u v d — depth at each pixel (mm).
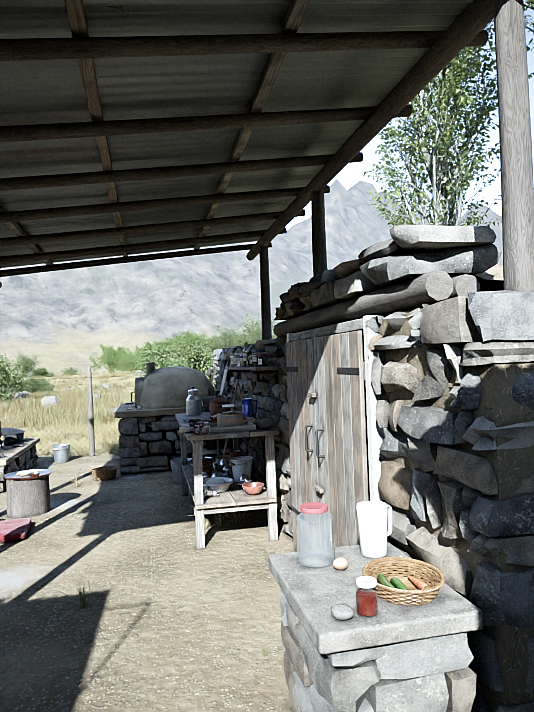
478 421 1698
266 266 5356
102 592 3222
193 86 2446
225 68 2329
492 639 1700
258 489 4118
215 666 2393
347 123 3153
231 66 2327
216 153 3299
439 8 2122
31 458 7380
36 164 3031
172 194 3992
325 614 1644
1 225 4107
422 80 2244
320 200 3646
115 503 5305
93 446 8184
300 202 3945
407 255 2179
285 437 4204
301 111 2703
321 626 1571
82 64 2049
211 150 3227
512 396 1672
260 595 3101
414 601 1670
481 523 1649
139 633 2712
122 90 2383
